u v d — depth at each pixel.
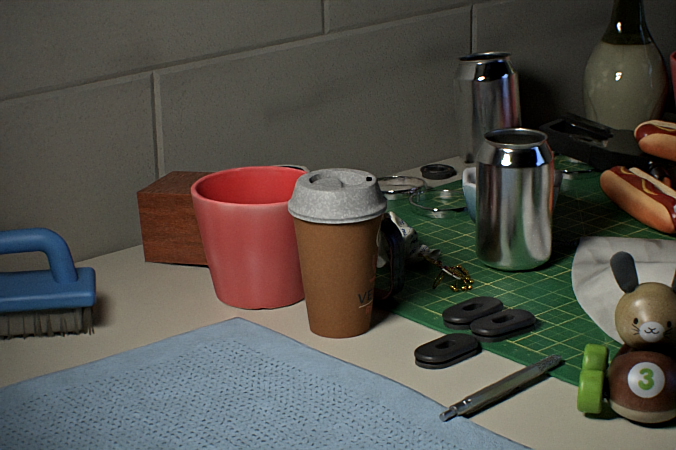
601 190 1.671
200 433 1.172
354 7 1.673
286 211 1.358
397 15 1.714
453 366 1.281
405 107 1.751
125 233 1.553
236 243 1.369
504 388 1.220
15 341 1.344
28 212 1.479
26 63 1.443
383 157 1.747
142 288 1.450
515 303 1.390
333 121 1.689
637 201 1.556
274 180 1.447
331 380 1.250
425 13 1.740
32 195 1.478
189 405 1.215
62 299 1.331
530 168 1.420
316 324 1.339
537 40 1.860
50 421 1.195
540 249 1.449
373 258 1.324
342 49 1.675
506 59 1.719
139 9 1.506
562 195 1.658
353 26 1.679
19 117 1.451
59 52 1.462
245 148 1.623
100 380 1.258
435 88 1.773
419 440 1.153
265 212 1.353
